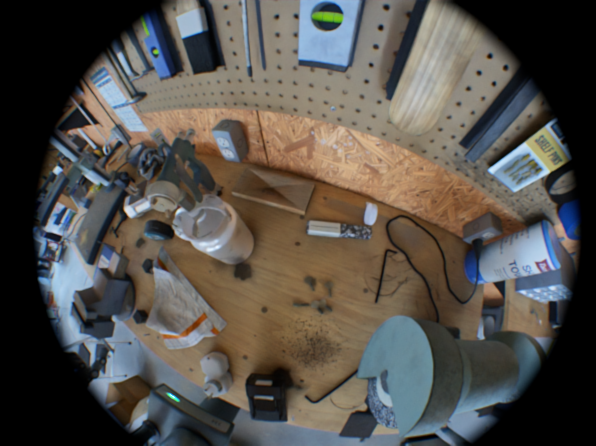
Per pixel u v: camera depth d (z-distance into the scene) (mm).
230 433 250
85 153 216
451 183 270
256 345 291
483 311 853
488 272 277
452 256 378
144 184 332
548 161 77
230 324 304
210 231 218
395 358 159
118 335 841
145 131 414
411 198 369
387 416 114
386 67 132
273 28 115
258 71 181
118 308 250
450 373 92
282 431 715
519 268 189
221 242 243
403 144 229
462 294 336
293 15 99
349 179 398
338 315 323
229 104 253
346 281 350
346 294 340
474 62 72
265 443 645
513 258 204
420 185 319
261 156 423
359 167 349
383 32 93
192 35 104
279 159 414
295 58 154
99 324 184
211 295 323
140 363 788
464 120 140
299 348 294
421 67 72
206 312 307
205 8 78
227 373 253
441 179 276
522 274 186
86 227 317
